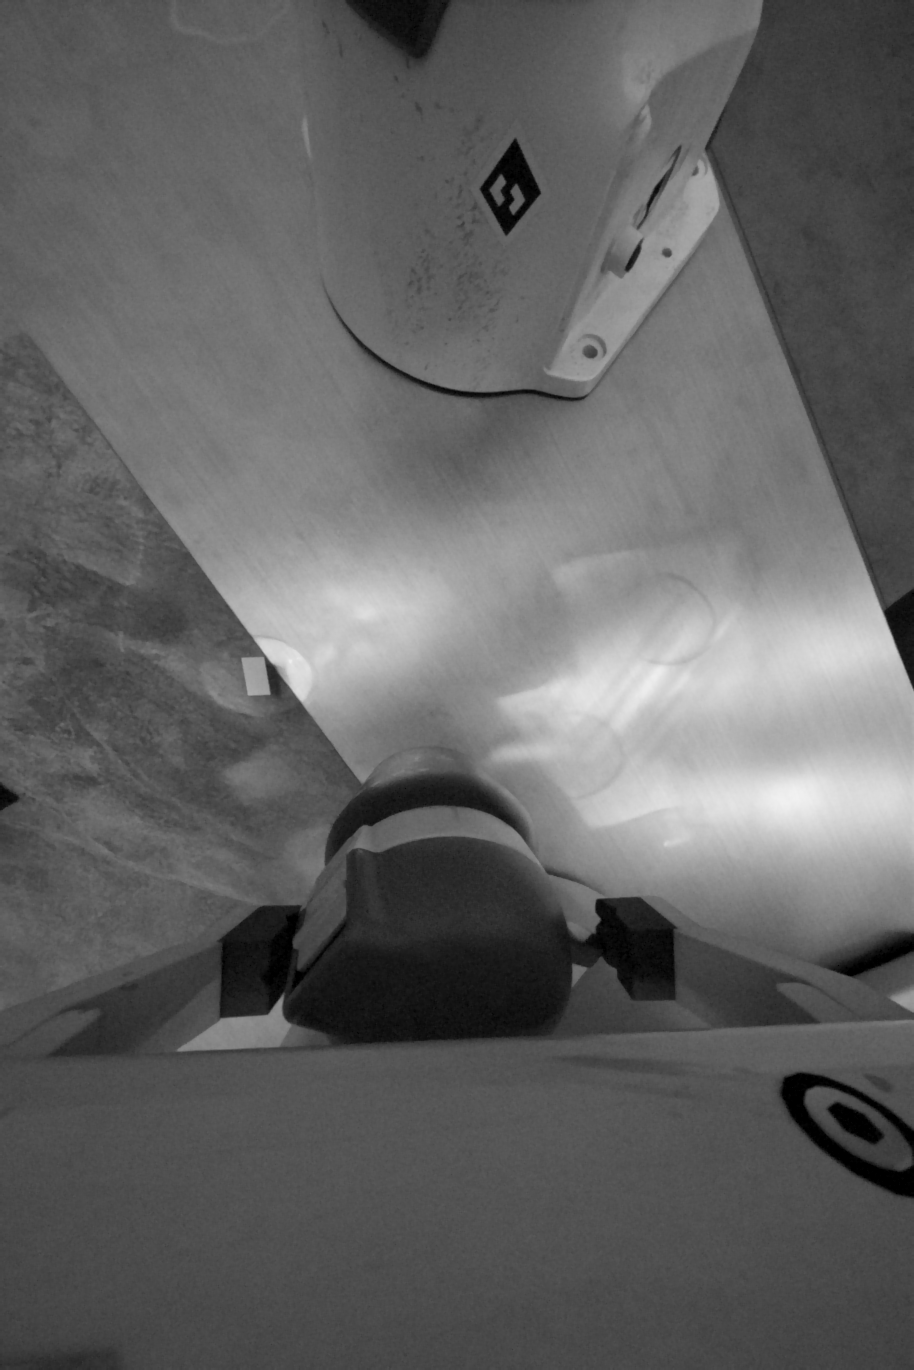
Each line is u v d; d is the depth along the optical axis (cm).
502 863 7.0
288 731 19.5
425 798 10.3
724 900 24.8
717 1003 6.0
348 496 18.7
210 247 16.6
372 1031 5.1
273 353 17.5
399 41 9.6
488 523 19.8
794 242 102.4
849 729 24.5
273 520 18.3
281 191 16.7
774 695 23.4
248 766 19.5
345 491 18.6
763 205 100.1
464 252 13.6
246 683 18.1
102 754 18.4
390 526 19.1
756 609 22.5
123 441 17.1
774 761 24.0
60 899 19.0
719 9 11.0
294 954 6.1
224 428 17.6
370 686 20.0
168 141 16.0
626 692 22.0
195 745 19.0
